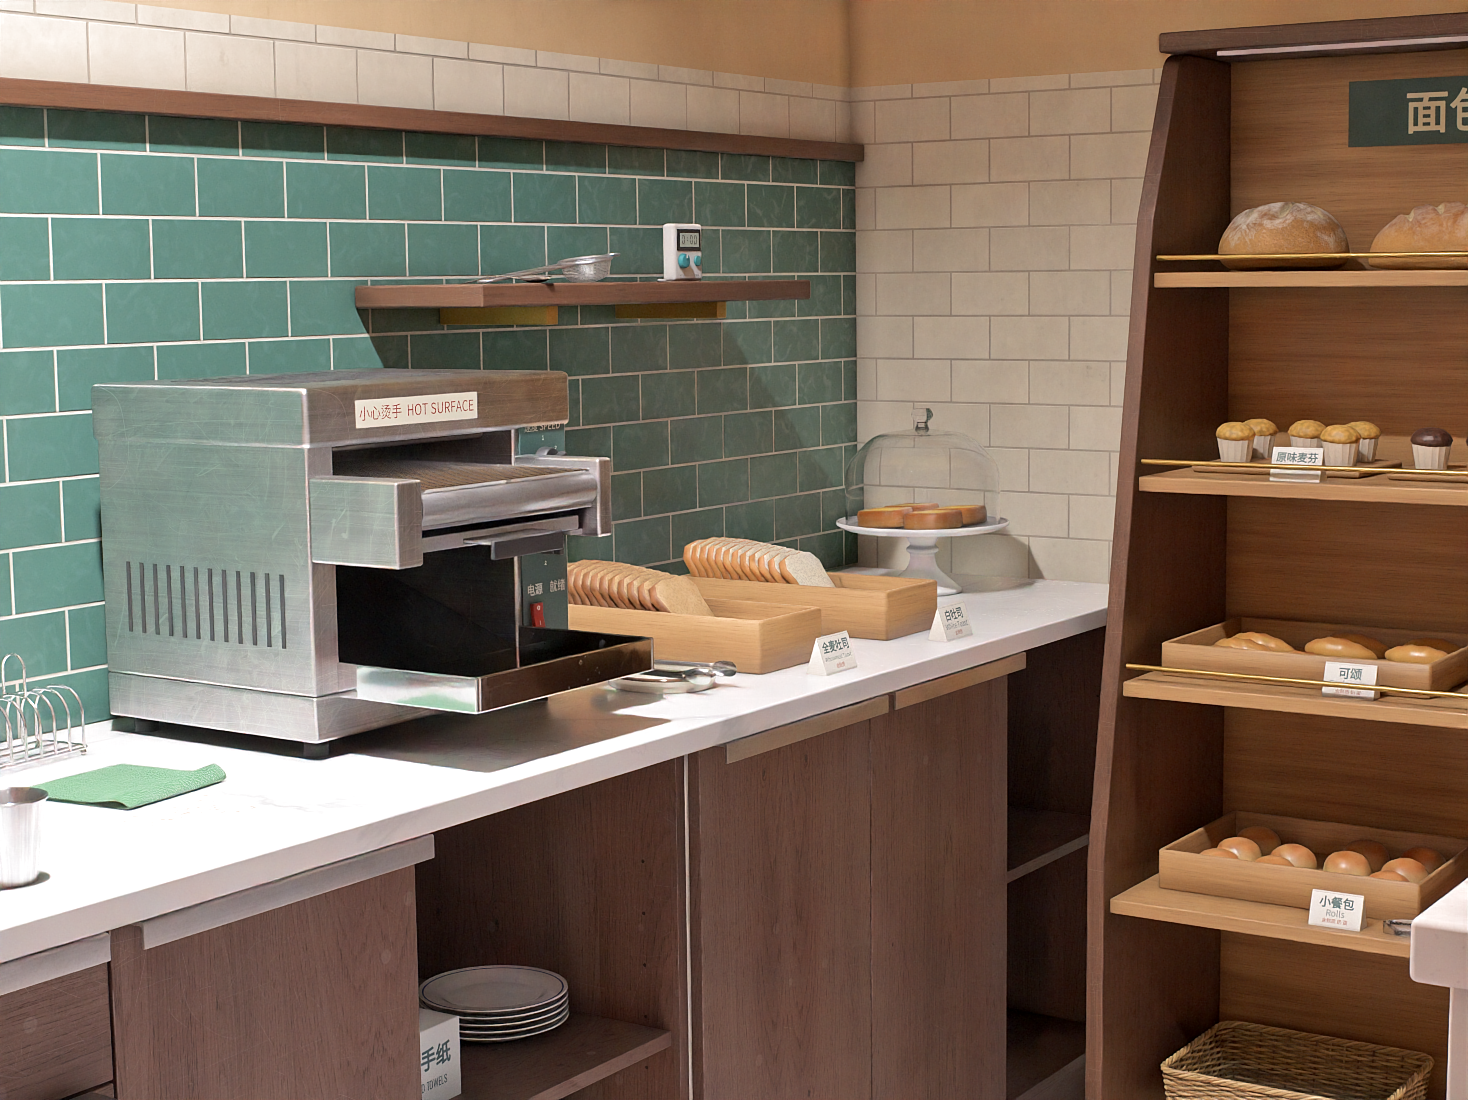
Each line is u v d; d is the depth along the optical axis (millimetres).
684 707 2741
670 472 3624
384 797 2278
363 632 2625
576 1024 2772
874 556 4100
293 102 2872
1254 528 3672
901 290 4014
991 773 3329
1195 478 3355
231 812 2219
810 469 3968
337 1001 2213
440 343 3156
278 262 2893
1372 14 3502
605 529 2640
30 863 1952
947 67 3919
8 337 2553
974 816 3293
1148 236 3397
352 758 2467
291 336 2919
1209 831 3587
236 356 2842
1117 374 3802
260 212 2862
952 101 3921
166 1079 2034
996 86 3871
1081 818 3795
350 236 2998
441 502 2404
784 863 2874
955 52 3908
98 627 2683
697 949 2735
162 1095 2030
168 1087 2036
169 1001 2032
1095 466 3841
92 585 2672
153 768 2387
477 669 2561
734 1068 2804
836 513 4048
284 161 2891
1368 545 3570
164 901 1968
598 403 3460
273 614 2460
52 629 2627
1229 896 3383
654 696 2816
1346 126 3521
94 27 2642
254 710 2491
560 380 2748
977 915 3318
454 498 2421
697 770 2708
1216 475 3401
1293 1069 3634
